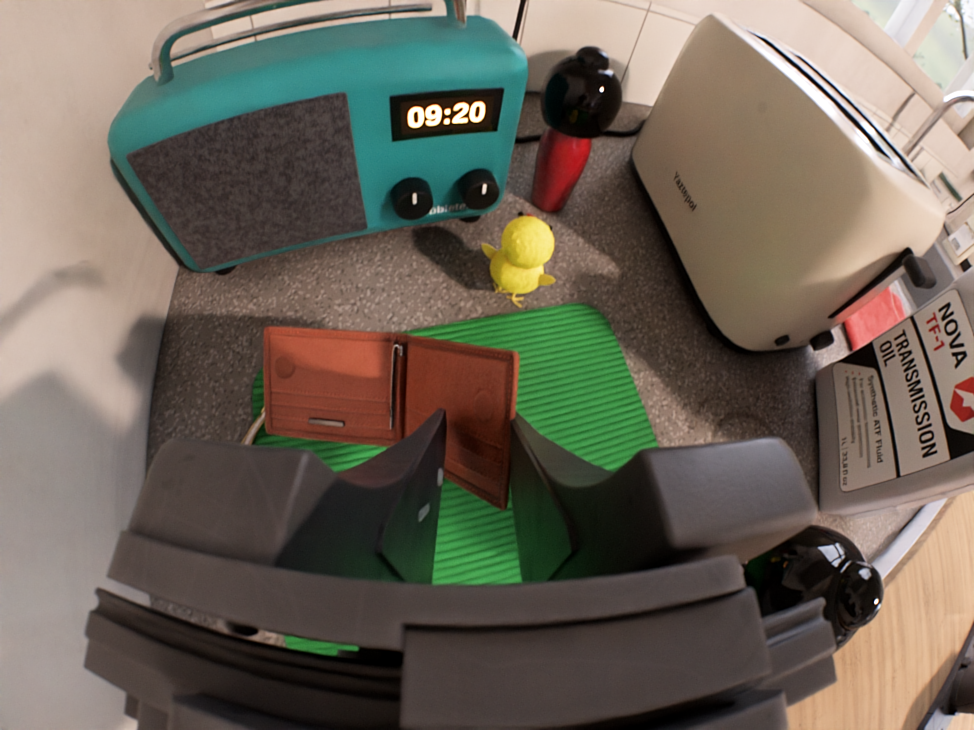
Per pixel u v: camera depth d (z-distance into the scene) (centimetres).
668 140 29.7
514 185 34.4
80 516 12.6
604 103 22.1
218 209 19.8
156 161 15.1
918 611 16.0
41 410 11.3
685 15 33.5
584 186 35.7
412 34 17.3
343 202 23.4
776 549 11.0
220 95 14.5
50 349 12.4
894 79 36.4
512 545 20.8
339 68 16.0
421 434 10.8
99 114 14.4
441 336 26.2
